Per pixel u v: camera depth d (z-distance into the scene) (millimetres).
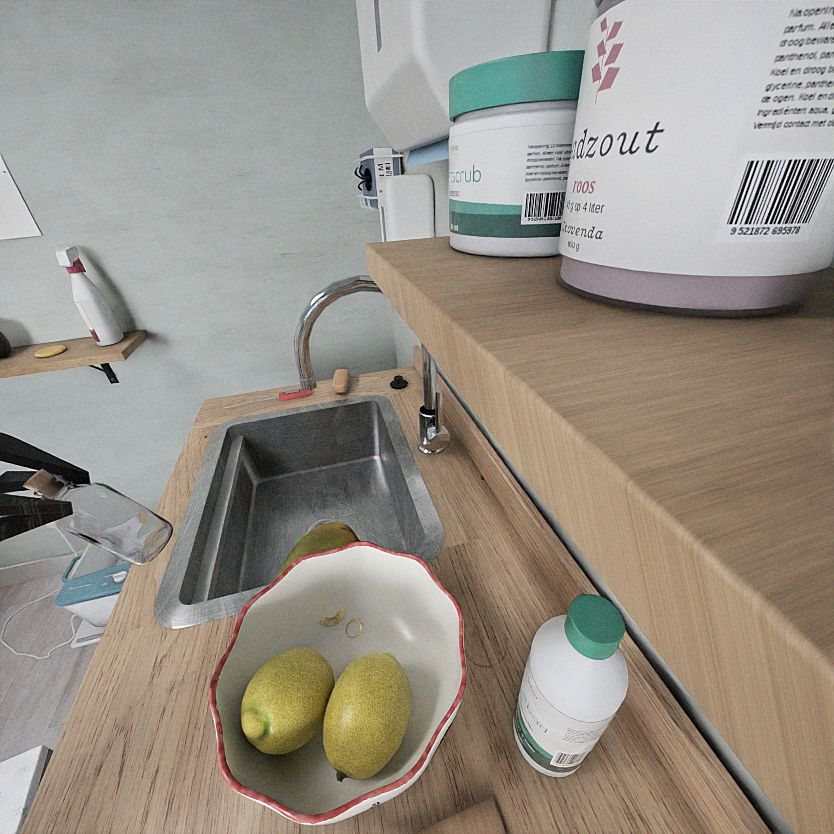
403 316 205
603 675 234
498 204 205
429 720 335
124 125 921
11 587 1504
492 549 518
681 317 122
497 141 190
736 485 57
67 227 993
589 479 69
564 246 147
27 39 802
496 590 466
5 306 1043
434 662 378
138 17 832
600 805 300
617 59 105
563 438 75
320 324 1318
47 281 1041
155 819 303
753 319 118
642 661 337
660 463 63
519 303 143
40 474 254
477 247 225
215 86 930
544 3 308
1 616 1398
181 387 1300
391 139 536
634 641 372
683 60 93
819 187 96
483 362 108
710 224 105
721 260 108
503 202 203
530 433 88
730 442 66
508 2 302
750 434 68
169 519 591
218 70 916
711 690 50
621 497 61
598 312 130
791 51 83
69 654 1272
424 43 303
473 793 311
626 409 77
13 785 459
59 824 301
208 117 957
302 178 1082
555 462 79
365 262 1251
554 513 84
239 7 868
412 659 392
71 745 347
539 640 267
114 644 428
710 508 54
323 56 955
